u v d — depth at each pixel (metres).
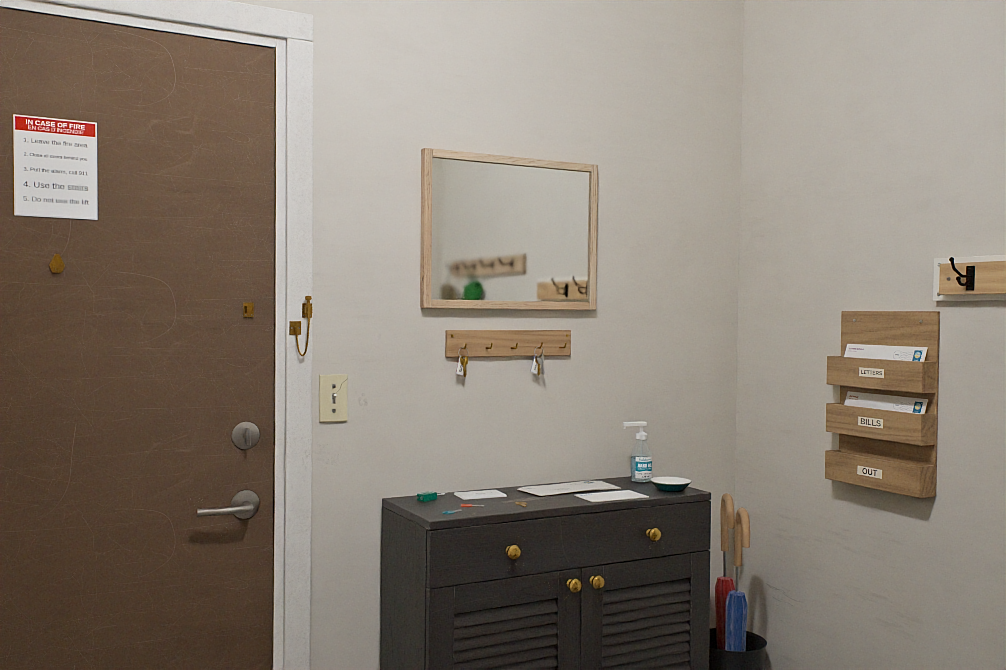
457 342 2.441
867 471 2.405
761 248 2.813
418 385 2.408
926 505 2.327
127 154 2.071
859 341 2.488
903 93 2.381
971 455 2.221
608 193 2.665
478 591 2.156
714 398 2.868
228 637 2.204
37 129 1.987
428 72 2.397
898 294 2.394
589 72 2.623
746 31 2.869
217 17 2.136
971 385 2.220
